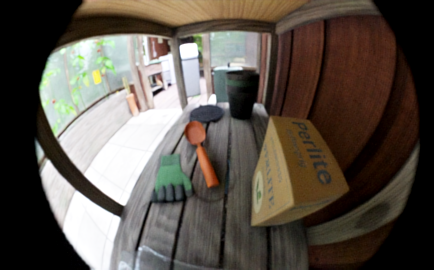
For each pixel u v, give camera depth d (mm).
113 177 467
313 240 97
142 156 670
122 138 831
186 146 365
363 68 70
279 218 94
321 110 232
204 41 793
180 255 106
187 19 298
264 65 787
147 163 294
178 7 179
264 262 97
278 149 106
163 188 215
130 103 1063
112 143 758
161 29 286
